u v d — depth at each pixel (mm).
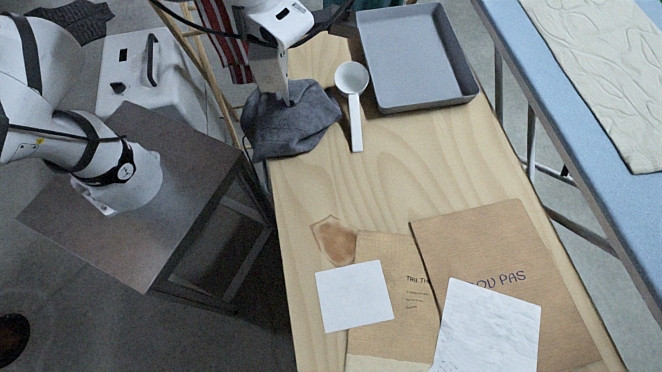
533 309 549
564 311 547
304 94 725
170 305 1343
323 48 828
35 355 1280
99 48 1980
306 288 583
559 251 597
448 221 621
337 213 641
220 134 1545
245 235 1459
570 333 534
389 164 683
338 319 559
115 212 781
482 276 575
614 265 1357
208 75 1197
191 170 831
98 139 615
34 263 1434
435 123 722
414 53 807
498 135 704
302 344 545
